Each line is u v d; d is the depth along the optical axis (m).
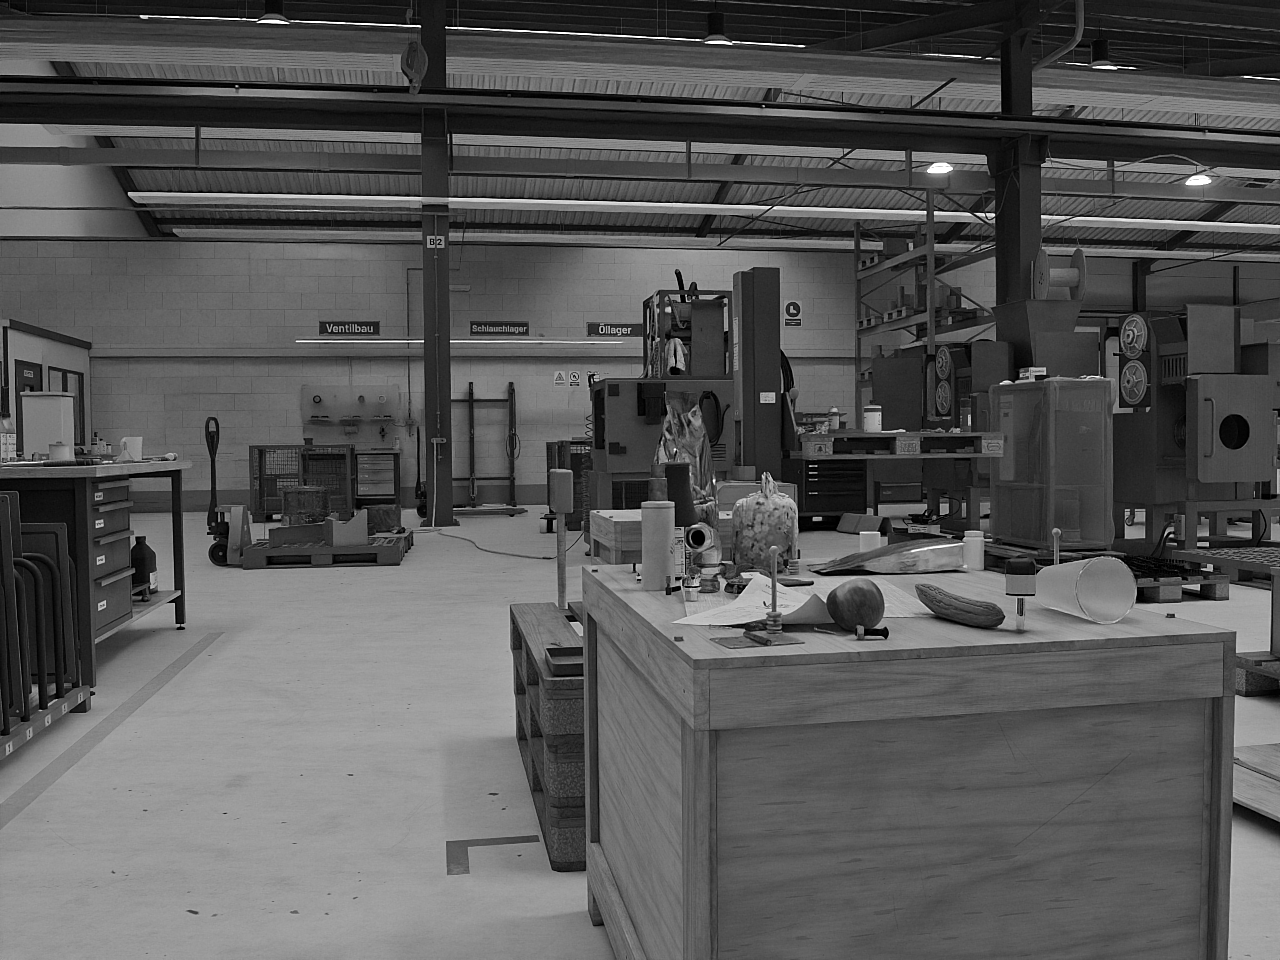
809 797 1.315
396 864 2.519
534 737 2.981
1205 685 1.384
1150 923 1.402
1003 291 14.950
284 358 16.746
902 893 1.340
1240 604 6.240
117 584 4.619
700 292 8.626
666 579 1.798
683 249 17.764
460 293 17.174
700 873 1.276
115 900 2.311
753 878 1.306
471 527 12.871
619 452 8.525
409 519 14.378
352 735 3.657
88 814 2.862
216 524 8.962
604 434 9.117
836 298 18.238
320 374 16.846
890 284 18.394
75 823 2.792
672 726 1.477
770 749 1.304
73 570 3.966
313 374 16.828
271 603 6.770
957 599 1.484
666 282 17.733
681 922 1.441
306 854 2.582
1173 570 6.516
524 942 2.116
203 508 16.609
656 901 1.611
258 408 16.703
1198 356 8.033
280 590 7.382
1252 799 2.688
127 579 4.771
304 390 16.759
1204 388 7.894
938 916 1.350
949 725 1.343
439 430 13.076
